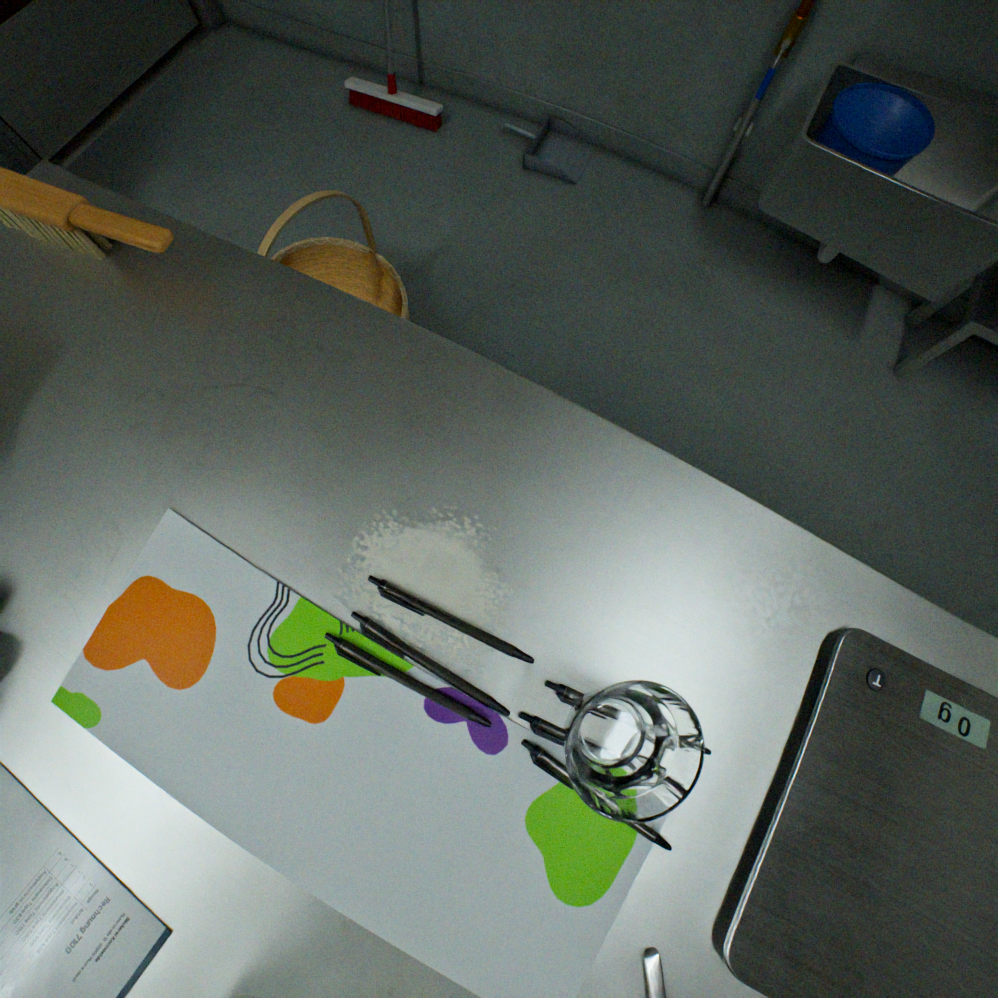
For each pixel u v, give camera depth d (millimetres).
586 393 1417
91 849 347
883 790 349
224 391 449
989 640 398
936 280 1083
